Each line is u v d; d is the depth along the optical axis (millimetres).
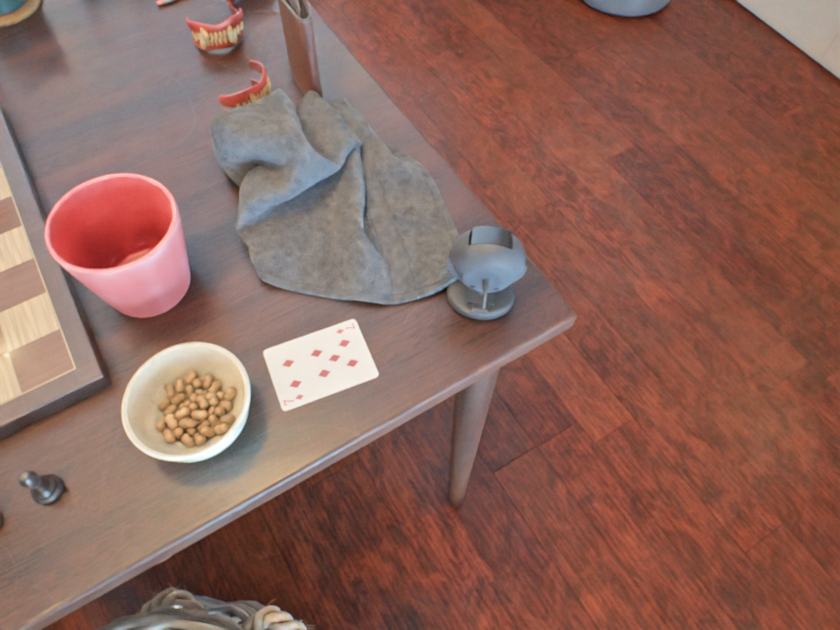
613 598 1155
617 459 1288
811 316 1465
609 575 1176
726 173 1688
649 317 1459
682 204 1632
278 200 611
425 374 556
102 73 753
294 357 563
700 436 1314
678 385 1373
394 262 611
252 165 641
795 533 1215
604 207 1624
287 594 1154
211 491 503
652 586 1166
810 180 1680
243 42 783
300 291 595
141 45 779
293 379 552
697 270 1527
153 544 481
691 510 1237
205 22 803
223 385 535
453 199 657
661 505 1242
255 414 536
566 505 1241
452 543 1203
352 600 1150
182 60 765
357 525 1218
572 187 1657
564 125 1773
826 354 1414
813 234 1587
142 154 686
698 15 2039
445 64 1899
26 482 467
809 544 1205
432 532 1213
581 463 1284
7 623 452
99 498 499
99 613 1133
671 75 1886
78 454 516
